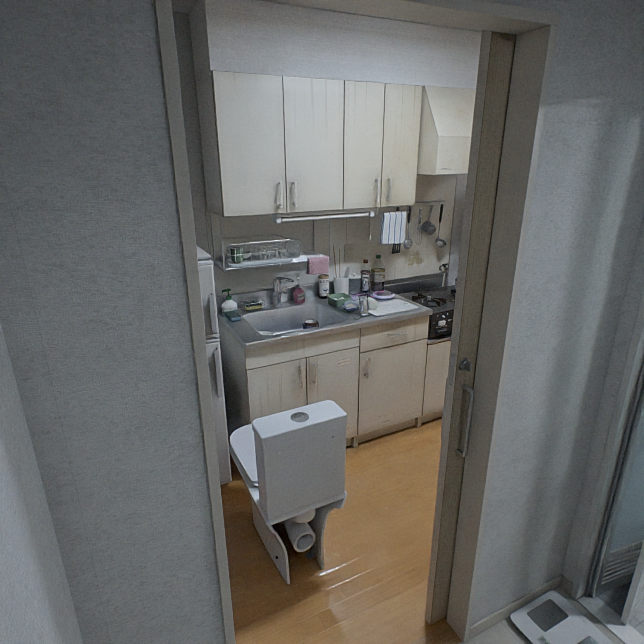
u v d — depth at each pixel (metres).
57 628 0.762
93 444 0.854
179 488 0.965
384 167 2.556
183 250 0.813
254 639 1.713
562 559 1.868
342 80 2.299
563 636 1.688
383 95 2.423
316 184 2.405
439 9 0.909
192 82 2.327
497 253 1.260
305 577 1.962
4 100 0.648
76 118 0.691
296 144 2.292
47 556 0.776
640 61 1.198
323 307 2.844
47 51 0.653
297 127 2.268
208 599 1.092
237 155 2.180
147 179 0.759
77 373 0.803
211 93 2.089
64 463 0.840
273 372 2.388
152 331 0.839
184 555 1.022
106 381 0.829
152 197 0.771
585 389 1.561
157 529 0.971
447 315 2.851
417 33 2.436
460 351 1.363
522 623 1.739
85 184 0.722
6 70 0.639
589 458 1.702
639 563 1.656
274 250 2.797
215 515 1.017
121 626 1.004
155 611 1.033
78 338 0.786
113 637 1.003
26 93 0.656
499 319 1.291
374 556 2.061
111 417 0.853
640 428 1.592
